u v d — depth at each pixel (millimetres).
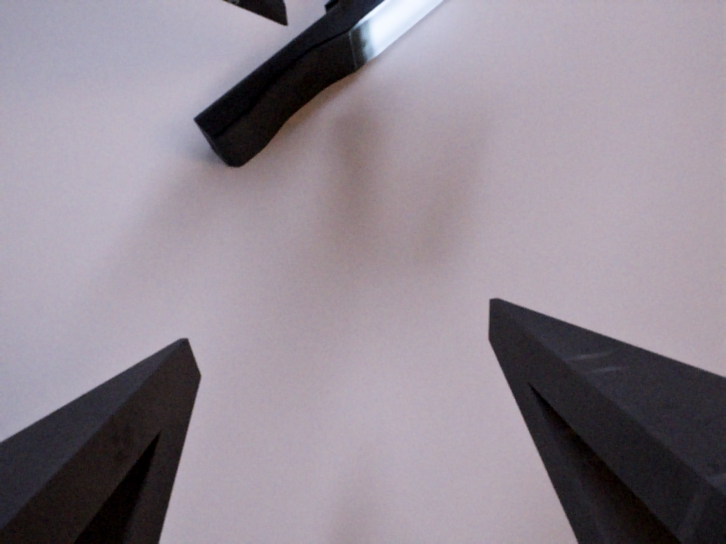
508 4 307
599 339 81
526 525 207
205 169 289
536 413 91
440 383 231
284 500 221
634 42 286
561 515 206
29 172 304
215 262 267
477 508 211
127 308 263
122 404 80
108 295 267
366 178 274
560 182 260
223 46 322
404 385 233
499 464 216
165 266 270
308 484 222
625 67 280
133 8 344
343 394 234
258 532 218
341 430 229
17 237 288
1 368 260
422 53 301
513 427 221
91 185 295
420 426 225
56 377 254
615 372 71
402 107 288
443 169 271
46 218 290
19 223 291
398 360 237
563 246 247
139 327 259
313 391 236
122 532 81
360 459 223
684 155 257
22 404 251
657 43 284
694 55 278
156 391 91
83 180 297
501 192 262
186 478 229
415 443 223
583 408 73
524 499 210
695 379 67
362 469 222
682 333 226
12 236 288
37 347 261
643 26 289
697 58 277
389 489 218
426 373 233
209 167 289
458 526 209
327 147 285
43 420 77
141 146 301
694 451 54
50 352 260
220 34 326
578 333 84
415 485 217
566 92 279
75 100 320
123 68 325
